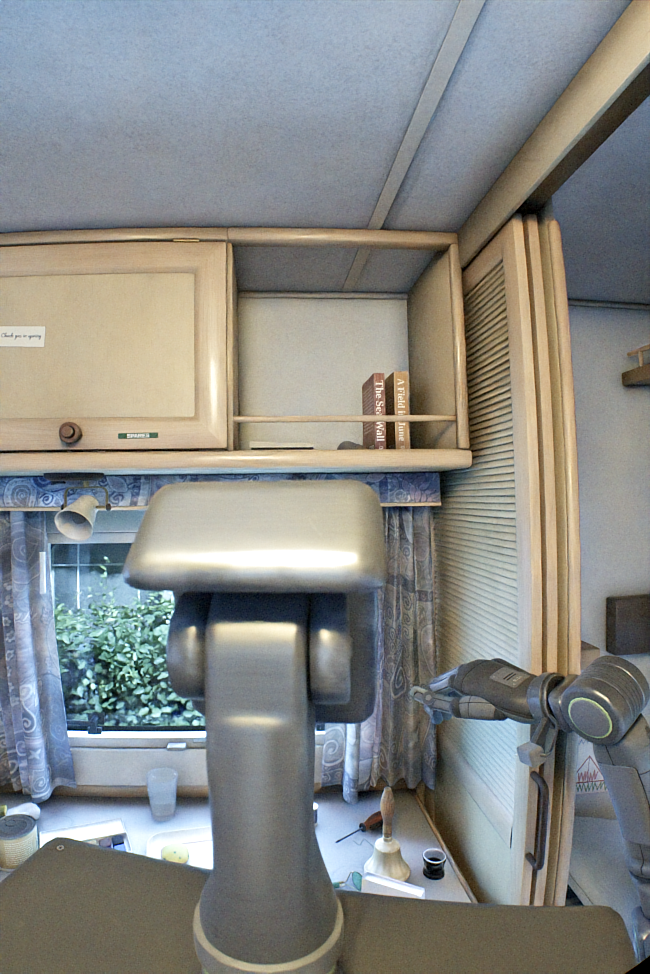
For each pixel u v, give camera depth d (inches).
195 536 7.50
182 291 35.24
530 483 28.21
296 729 7.29
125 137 25.69
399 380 41.24
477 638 35.63
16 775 41.01
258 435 46.50
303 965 7.04
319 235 35.60
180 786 43.83
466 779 35.99
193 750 43.62
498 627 32.57
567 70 20.61
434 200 32.18
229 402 35.38
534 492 28.18
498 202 29.44
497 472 32.61
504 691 24.23
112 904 10.25
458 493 39.22
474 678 25.71
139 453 34.17
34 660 41.13
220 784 7.35
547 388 28.54
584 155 24.03
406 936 9.32
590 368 48.41
